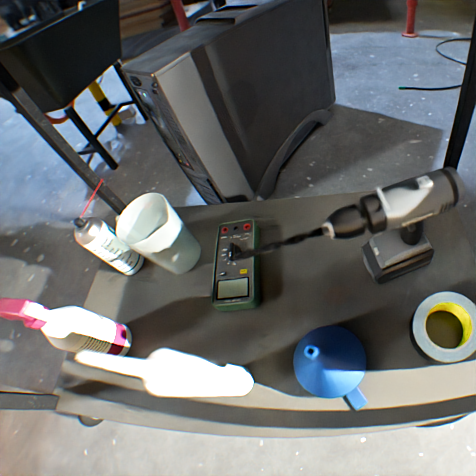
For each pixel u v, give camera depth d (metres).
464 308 0.411
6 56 0.437
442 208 0.375
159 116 0.491
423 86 1.210
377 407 0.347
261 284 0.490
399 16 1.944
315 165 0.882
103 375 0.333
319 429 0.322
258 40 0.597
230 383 0.300
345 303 0.469
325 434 0.317
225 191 0.637
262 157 0.750
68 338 0.268
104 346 0.323
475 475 0.334
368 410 0.344
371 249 0.489
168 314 0.431
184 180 0.841
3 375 0.360
